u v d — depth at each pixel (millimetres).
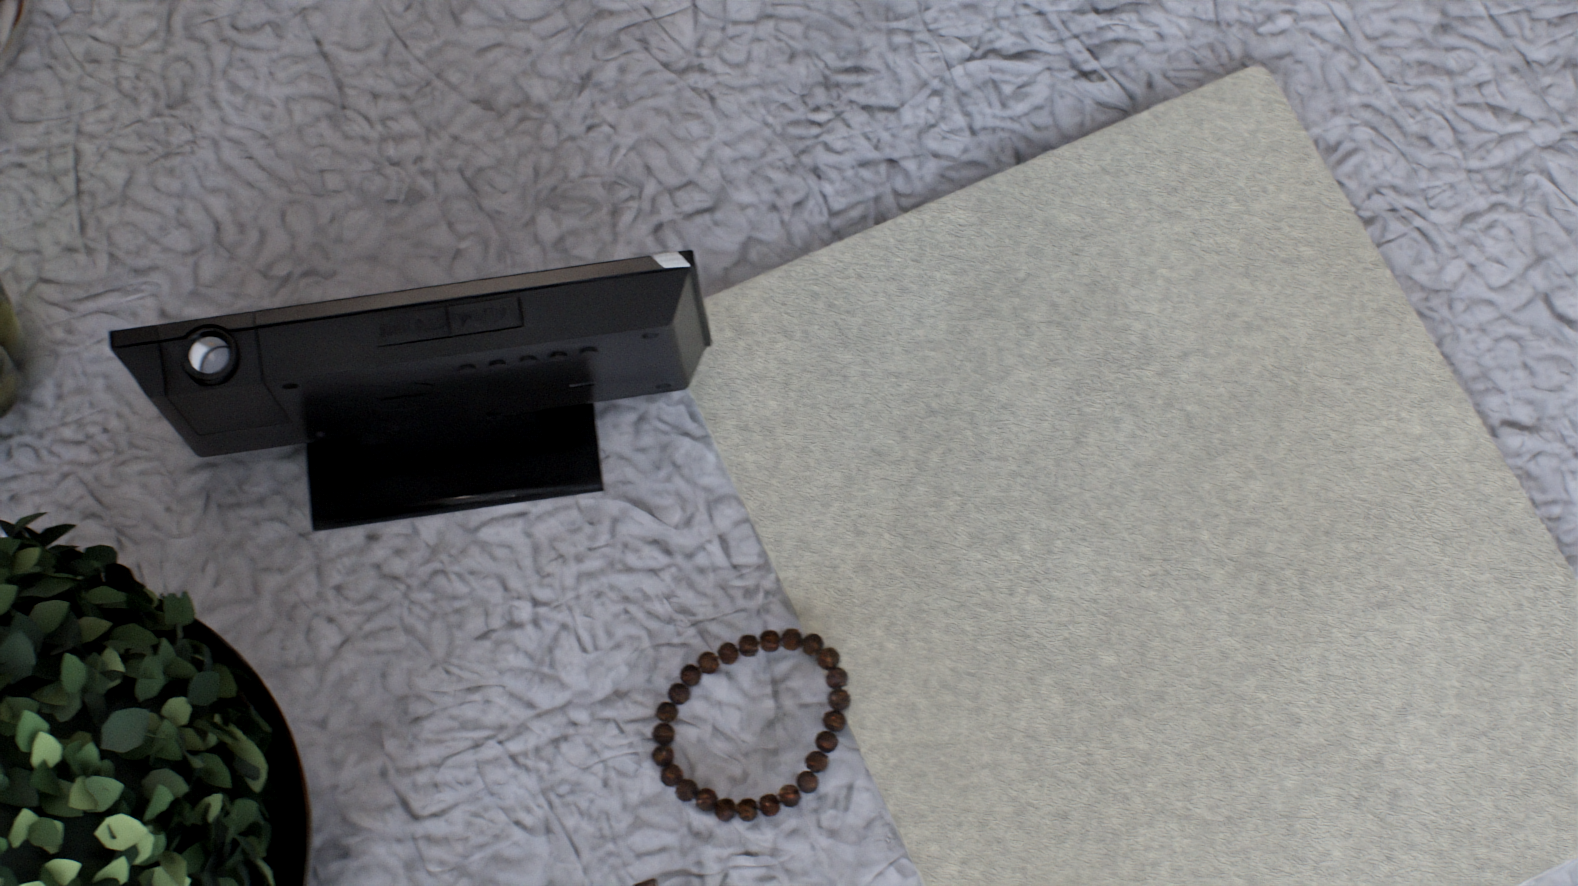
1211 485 933
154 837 741
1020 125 998
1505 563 916
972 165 993
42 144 1018
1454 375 949
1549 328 954
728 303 971
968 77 1008
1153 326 958
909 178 992
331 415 915
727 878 892
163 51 1032
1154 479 935
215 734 766
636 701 918
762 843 897
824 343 963
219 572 945
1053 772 896
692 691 919
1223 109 992
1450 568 917
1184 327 958
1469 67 997
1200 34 1010
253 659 932
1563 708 895
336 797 911
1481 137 985
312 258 993
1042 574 924
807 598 925
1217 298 961
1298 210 974
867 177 993
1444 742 893
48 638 748
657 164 1000
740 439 950
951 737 903
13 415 974
